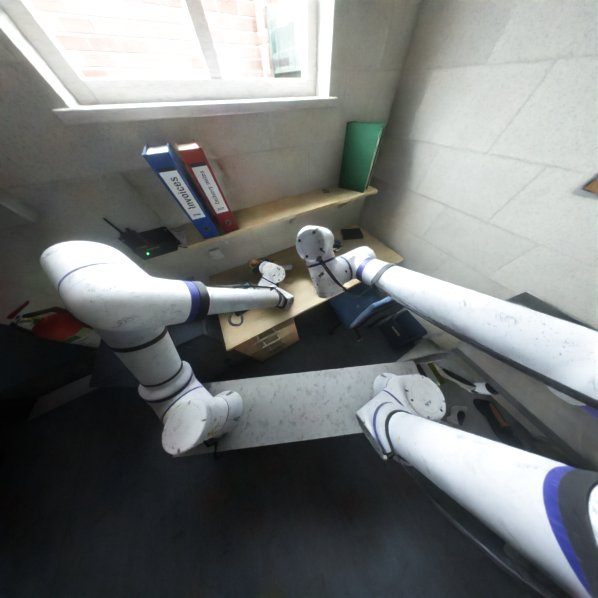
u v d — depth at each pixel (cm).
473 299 24.7
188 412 53.4
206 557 81.8
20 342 89.9
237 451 105.6
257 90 64.4
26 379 108.1
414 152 86.3
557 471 16.0
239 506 91.7
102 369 65.7
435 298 28.3
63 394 126.2
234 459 103.3
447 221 86.8
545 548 14.5
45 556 82.5
